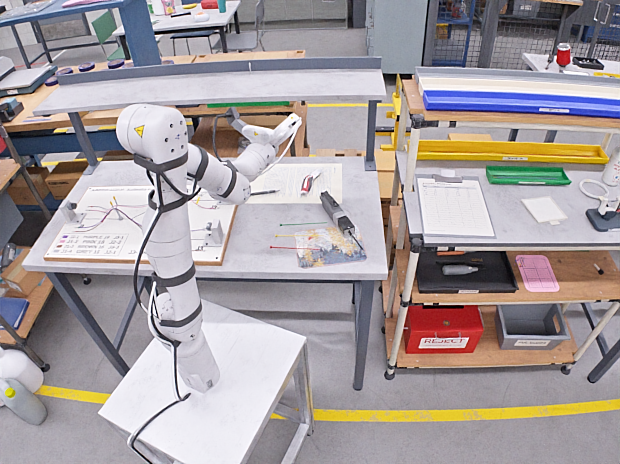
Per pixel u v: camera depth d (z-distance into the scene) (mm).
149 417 1023
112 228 1369
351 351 1964
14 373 1697
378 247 1276
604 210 1221
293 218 1389
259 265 1245
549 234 1237
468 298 1422
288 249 1288
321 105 3762
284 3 5132
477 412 1701
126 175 1624
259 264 1248
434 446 1612
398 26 3558
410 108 1249
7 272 1915
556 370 1807
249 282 2302
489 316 1901
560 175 1443
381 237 1306
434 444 1618
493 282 1460
